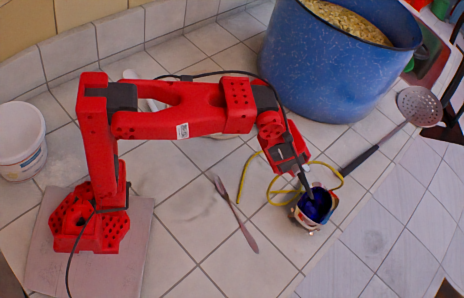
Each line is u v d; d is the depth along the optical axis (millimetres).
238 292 463
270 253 506
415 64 1243
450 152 2042
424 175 1862
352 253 1484
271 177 590
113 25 618
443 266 1508
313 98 648
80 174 523
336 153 655
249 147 621
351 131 700
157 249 477
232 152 606
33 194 487
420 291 1408
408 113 774
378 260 1484
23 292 596
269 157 356
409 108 783
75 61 611
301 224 522
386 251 1520
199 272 469
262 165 602
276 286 478
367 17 769
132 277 437
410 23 661
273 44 659
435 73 927
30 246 429
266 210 549
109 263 442
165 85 317
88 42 603
